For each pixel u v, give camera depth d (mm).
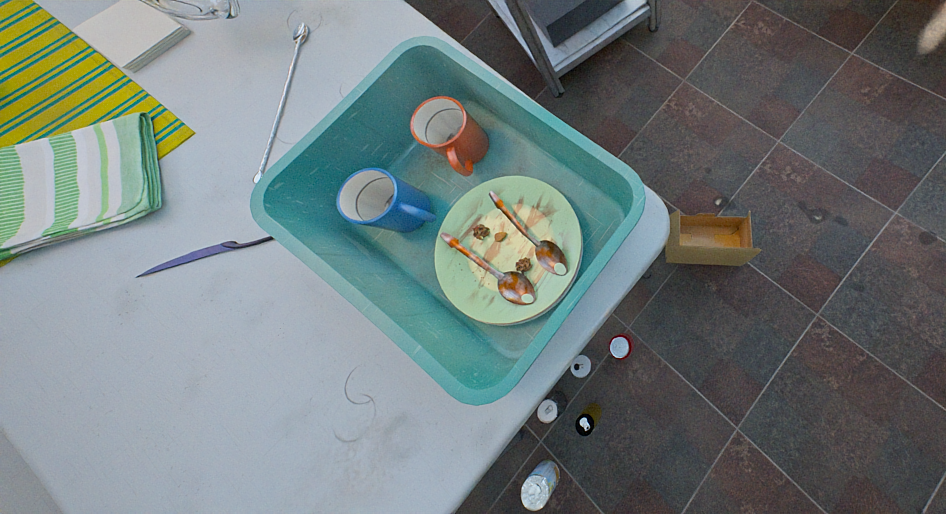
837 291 1230
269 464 566
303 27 747
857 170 1320
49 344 640
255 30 759
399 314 499
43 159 706
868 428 1137
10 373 635
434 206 634
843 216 1286
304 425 573
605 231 593
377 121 603
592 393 1229
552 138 561
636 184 490
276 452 568
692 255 1120
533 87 1537
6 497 899
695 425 1178
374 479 546
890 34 1431
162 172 699
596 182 594
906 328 1188
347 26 746
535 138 618
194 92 735
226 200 676
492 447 539
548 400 1130
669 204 1357
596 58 1541
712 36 1509
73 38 777
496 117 661
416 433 553
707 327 1241
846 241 1265
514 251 585
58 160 703
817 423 1150
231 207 672
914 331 1185
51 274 668
